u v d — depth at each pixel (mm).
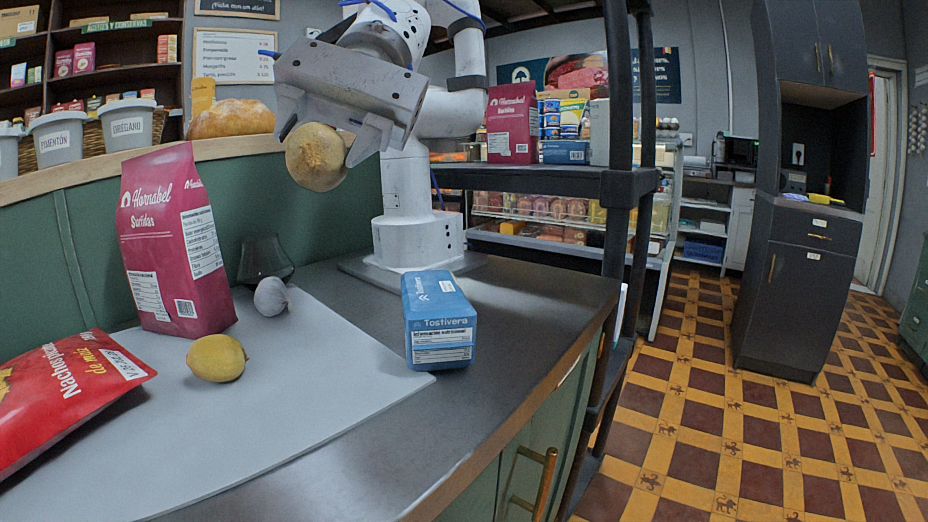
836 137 973
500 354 316
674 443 1024
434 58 3916
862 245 1930
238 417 224
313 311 414
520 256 2232
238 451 191
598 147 667
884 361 888
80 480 123
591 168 594
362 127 252
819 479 578
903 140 1107
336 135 252
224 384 263
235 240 517
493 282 498
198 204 319
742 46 2158
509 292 459
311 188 259
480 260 567
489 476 284
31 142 288
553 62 3612
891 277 1404
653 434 1095
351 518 155
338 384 272
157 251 308
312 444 205
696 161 2756
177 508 137
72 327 317
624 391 1375
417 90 260
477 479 265
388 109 254
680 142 1529
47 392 142
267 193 547
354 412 238
